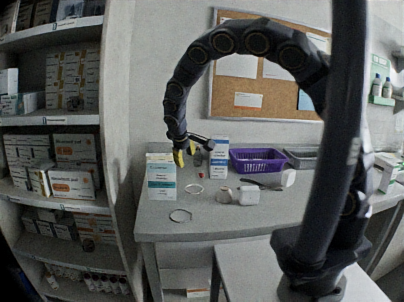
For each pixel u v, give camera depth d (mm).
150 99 1061
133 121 1073
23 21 575
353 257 283
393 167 792
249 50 334
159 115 1092
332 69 223
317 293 346
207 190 868
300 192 880
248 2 1013
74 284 969
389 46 1246
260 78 1129
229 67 1082
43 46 796
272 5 1038
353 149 223
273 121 1202
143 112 1071
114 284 982
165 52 1013
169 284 665
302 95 1199
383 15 1174
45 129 863
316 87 332
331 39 219
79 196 741
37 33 507
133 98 1042
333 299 332
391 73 1311
